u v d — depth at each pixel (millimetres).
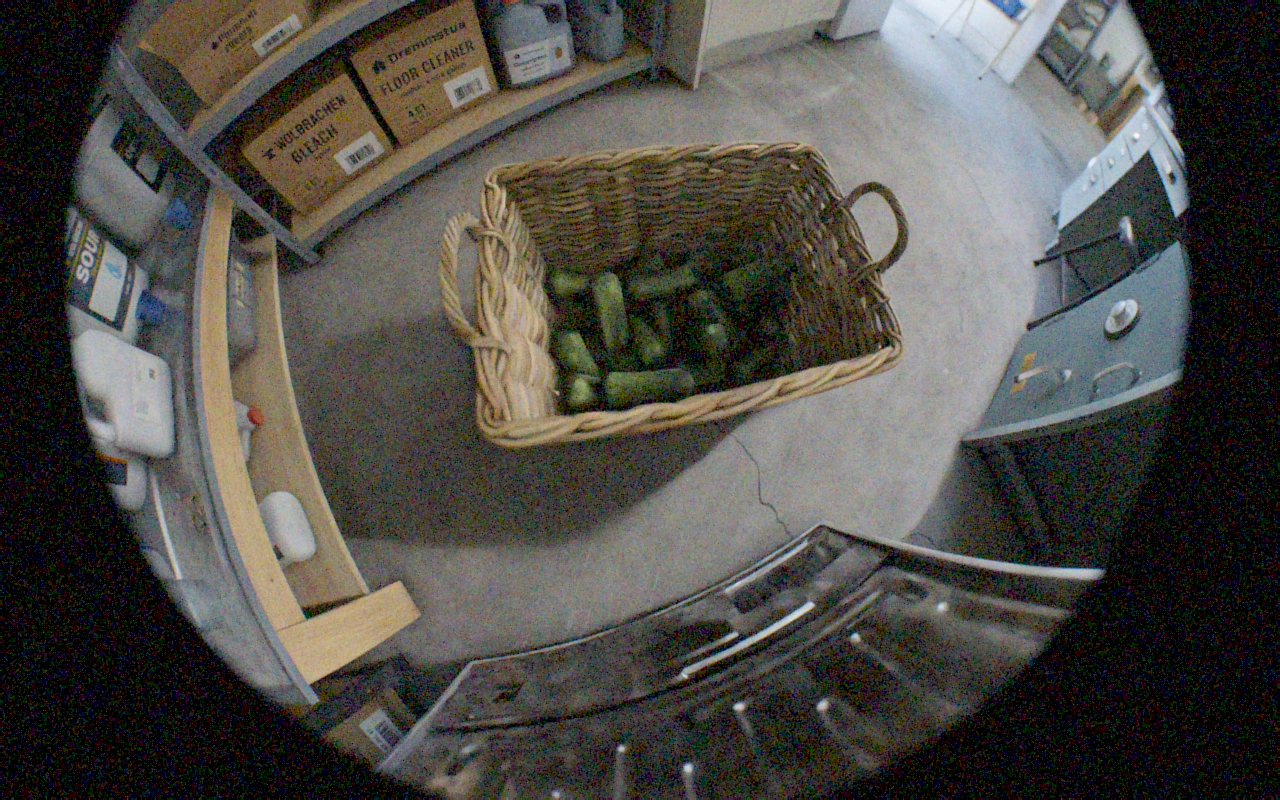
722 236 718
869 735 76
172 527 156
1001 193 954
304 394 653
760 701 177
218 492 224
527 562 536
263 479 471
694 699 217
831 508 571
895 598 228
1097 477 234
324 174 733
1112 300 344
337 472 581
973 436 567
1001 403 577
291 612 213
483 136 905
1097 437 251
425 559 519
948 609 161
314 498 476
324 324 737
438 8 647
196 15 228
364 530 529
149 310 276
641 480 615
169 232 399
